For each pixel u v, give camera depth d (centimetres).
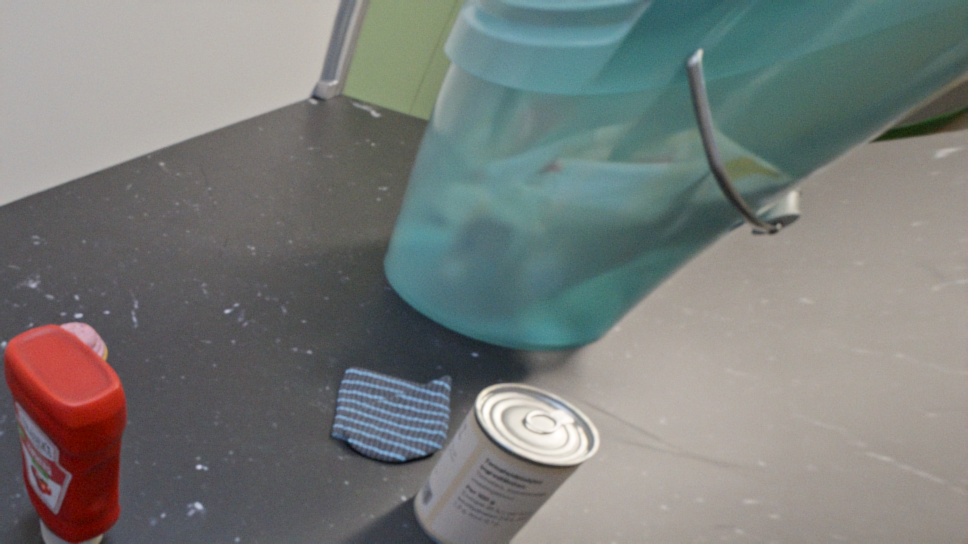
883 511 49.5
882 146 85.4
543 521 47.7
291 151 95.9
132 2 76.5
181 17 83.0
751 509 49.2
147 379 57.9
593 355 62.4
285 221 79.9
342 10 106.3
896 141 85.6
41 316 64.2
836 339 62.8
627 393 58.4
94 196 83.1
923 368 59.6
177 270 71.1
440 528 45.0
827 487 50.9
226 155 93.9
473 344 63.1
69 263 71.4
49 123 78.3
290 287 69.3
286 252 74.5
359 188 87.6
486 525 42.3
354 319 65.4
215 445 52.2
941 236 72.1
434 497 44.8
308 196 85.1
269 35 97.0
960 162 80.5
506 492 39.6
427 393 55.2
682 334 64.6
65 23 71.8
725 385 59.1
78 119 81.1
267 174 89.7
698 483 50.9
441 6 134.7
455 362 60.9
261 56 98.4
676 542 46.8
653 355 62.4
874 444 53.9
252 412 55.2
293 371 59.2
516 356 62.0
